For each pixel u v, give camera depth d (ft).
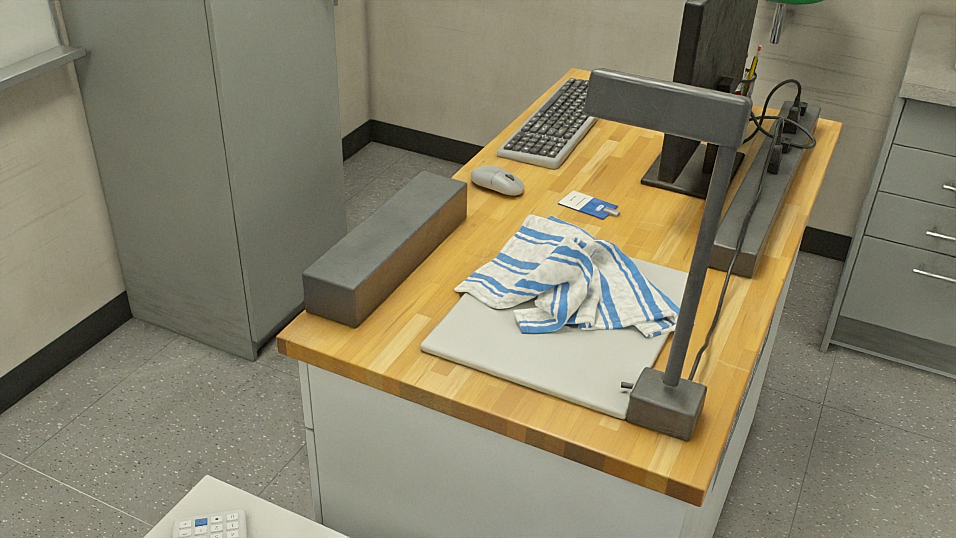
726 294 4.915
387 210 5.071
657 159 6.129
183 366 8.895
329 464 4.970
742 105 3.505
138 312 9.438
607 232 5.410
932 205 8.108
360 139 12.790
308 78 8.386
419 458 4.593
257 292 8.578
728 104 3.525
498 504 4.495
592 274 4.578
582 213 5.587
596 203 5.667
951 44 8.365
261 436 8.137
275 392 8.621
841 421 8.501
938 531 7.450
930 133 7.814
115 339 9.210
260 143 7.993
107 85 7.923
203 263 8.555
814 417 8.536
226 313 8.779
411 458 4.622
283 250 8.786
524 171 6.019
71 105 8.084
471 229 5.397
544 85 11.408
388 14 11.914
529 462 4.243
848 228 10.565
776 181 5.651
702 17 4.687
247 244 8.226
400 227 4.925
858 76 9.681
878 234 8.460
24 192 7.880
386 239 4.821
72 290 8.688
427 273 5.003
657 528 4.081
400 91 12.440
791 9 9.648
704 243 3.733
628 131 6.570
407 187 5.294
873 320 8.912
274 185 8.357
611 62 10.855
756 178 5.677
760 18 9.835
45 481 7.635
